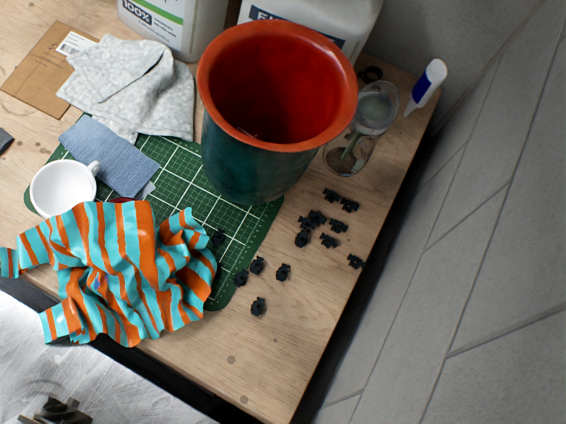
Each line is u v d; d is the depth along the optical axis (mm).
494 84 835
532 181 511
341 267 870
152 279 781
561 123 511
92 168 891
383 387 621
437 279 636
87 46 1038
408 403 527
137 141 960
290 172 737
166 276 783
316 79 748
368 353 753
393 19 950
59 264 838
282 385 804
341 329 1004
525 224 479
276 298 853
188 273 861
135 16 1011
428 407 479
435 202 825
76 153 940
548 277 395
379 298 854
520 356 377
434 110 1058
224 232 881
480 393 404
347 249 881
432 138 1103
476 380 421
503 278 468
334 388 829
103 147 938
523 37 803
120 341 807
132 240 792
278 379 807
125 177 923
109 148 938
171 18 945
